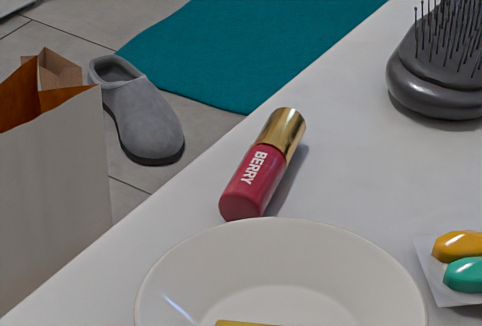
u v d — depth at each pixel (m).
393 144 0.610
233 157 0.598
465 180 0.587
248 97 2.167
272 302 0.506
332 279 0.511
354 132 0.617
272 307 0.504
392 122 0.625
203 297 0.503
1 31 2.349
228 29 2.360
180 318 0.490
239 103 2.152
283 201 0.572
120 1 2.449
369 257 0.508
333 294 0.508
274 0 2.452
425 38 0.646
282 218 0.522
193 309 0.497
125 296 0.519
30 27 2.363
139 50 2.285
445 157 0.602
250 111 2.134
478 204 0.573
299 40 2.328
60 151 1.647
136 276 0.529
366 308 0.498
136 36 2.324
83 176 1.704
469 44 0.622
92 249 0.543
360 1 2.443
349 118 0.627
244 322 0.492
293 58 2.277
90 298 0.518
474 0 0.664
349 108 0.634
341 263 0.512
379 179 0.587
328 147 0.606
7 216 1.630
